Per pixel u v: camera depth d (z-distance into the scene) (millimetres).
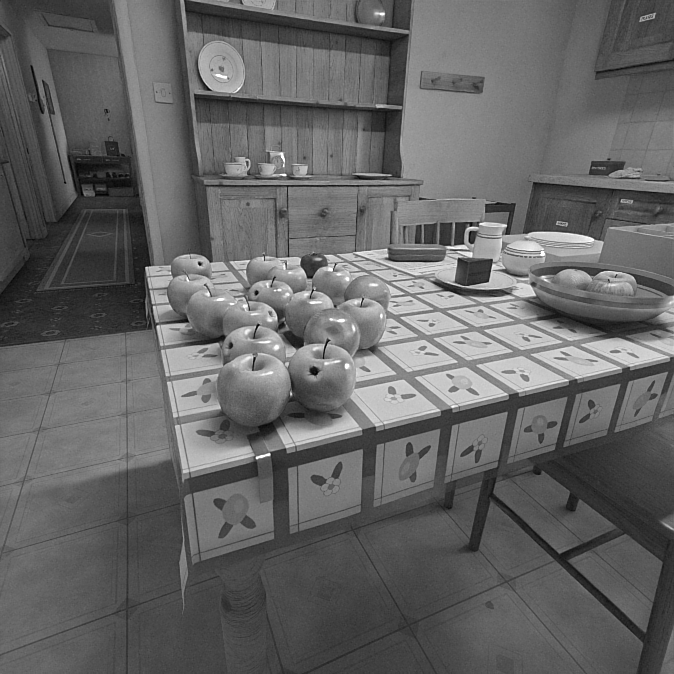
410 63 2658
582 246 1259
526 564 1213
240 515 449
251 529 461
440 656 990
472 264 969
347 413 507
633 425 695
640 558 1249
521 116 3109
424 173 2968
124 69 2125
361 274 1078
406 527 1314
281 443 456
